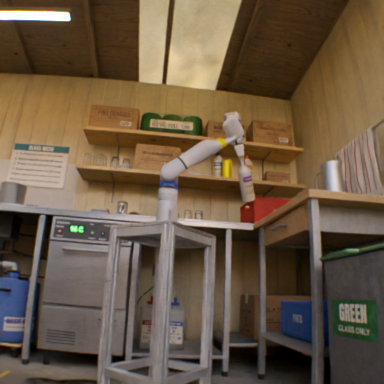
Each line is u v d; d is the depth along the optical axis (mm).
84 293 1675
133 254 1787
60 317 1626
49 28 2333
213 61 2699
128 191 2495
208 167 2646
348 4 1965
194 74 2853
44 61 2664
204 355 1357
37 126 2554
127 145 2560
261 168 2709
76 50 2561
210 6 2191
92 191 2456
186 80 2928
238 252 2467
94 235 1773
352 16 1921
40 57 2617
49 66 2724
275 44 2462
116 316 1670
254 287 2402
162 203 1468
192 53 2622
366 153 1627
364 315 849
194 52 2611
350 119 1948
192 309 2295
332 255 980
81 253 1736
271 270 2458
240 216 2380
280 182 2390
